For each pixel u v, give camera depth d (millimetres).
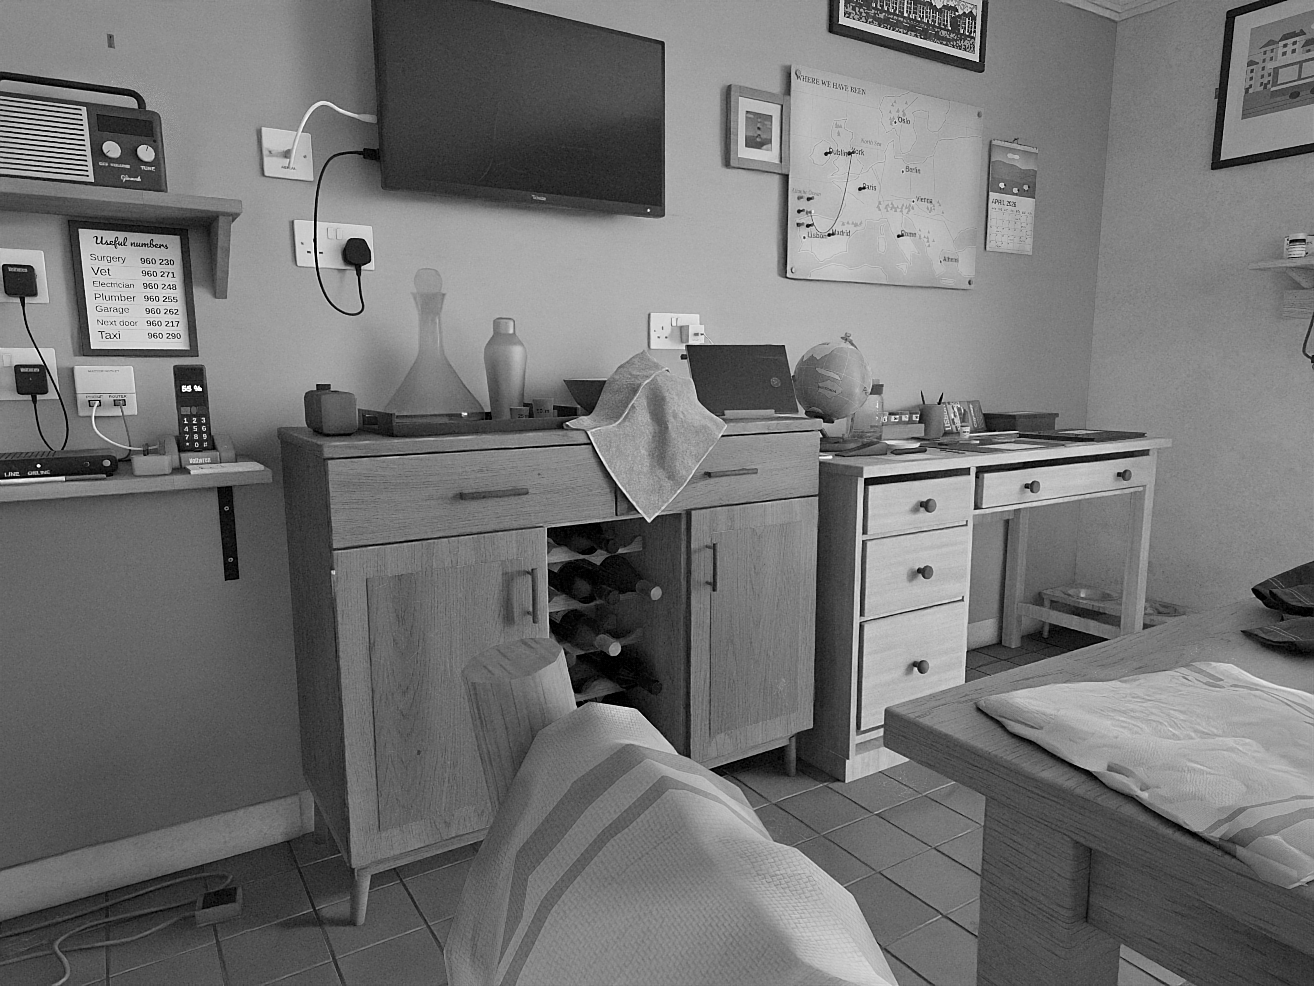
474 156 1724
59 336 1485
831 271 2368
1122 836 430
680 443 1663
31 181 1287
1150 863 420
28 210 1419
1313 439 2568
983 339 2784
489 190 1750
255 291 1636
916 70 2476
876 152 2402
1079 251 2996
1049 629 3177
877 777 2047
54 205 1373
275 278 1651
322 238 1679
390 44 1614
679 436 1663
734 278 2227
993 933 557
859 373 2122
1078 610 2991
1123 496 3056
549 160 1810
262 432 1673
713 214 2167
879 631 1984
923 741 533
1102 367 3080
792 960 109
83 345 1494
